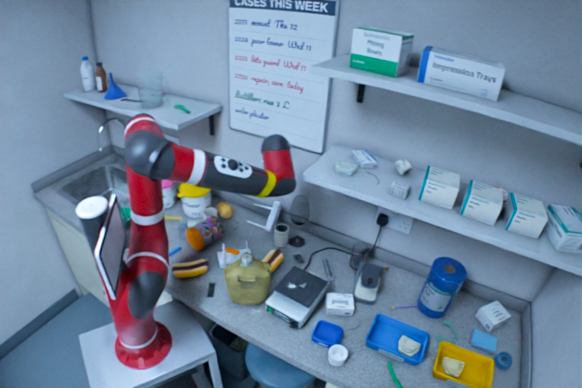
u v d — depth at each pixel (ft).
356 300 4.024
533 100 2.733
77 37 5.362
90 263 5.754
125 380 3.212
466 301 4.039
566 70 2.557
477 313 3.791
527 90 2.838
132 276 2.978
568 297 2.810
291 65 3.987
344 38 3.551
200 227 4.567
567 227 2.537
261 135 4.708
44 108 5.273
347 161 3.838
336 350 3.353
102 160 6.677
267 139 3.413
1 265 5.234
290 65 3.993
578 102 2.612
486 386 2.956
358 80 2.790
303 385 3.933
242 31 4.086
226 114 4.899
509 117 2.293
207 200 5.227
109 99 5.001
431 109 3.437
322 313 3.876
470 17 2.816
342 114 4.000
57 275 6.473
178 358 3.523
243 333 3.614
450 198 3.074
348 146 4.158
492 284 3.953
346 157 3.920
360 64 2.906
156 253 3.222
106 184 6.667
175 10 4.475
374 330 3.669
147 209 3.211
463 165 3.523
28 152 5.242
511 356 3.314
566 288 2.926
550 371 2.561
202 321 5.401
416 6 3.022
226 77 4.591
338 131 4.133
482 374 3.141
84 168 6.373
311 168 3.656
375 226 4.493
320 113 4.100
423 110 3.487
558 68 2.590
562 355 2.473
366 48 2.808
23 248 5.603
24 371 5.379
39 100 5.138
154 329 3.419
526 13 2.532
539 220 2.694
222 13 4.139
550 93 2.728
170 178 2.597
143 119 2.727
